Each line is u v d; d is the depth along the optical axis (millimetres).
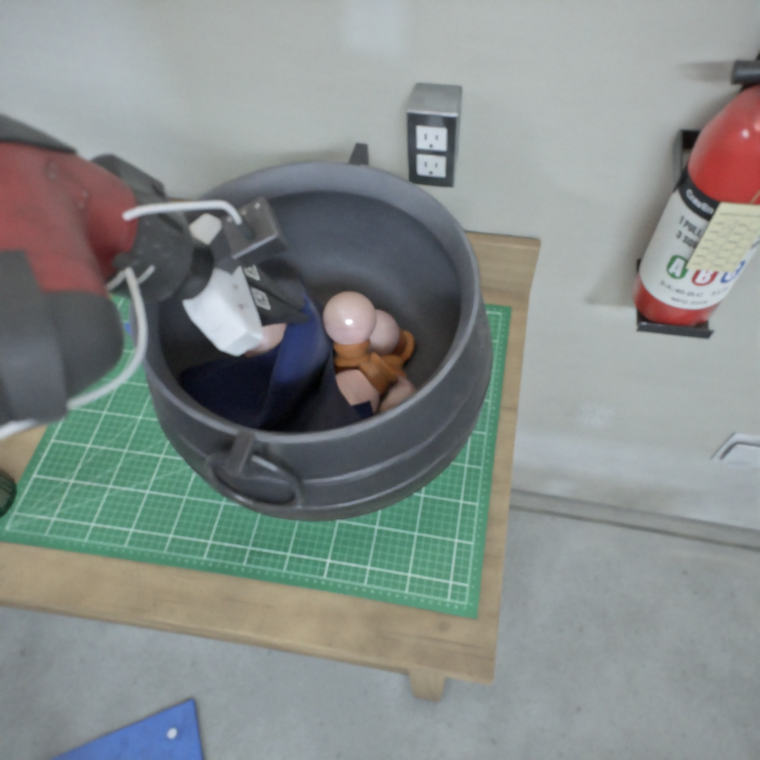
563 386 1276
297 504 617
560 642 1580
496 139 813
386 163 875
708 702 1514
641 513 1727
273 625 779
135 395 937
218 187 716
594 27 682
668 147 784
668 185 830
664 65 703
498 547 813
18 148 402
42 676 1593
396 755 1481
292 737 1505
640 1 655
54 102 898
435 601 781
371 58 752
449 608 777
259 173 726
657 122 759
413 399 578
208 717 1533
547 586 1643
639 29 677
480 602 782
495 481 856
